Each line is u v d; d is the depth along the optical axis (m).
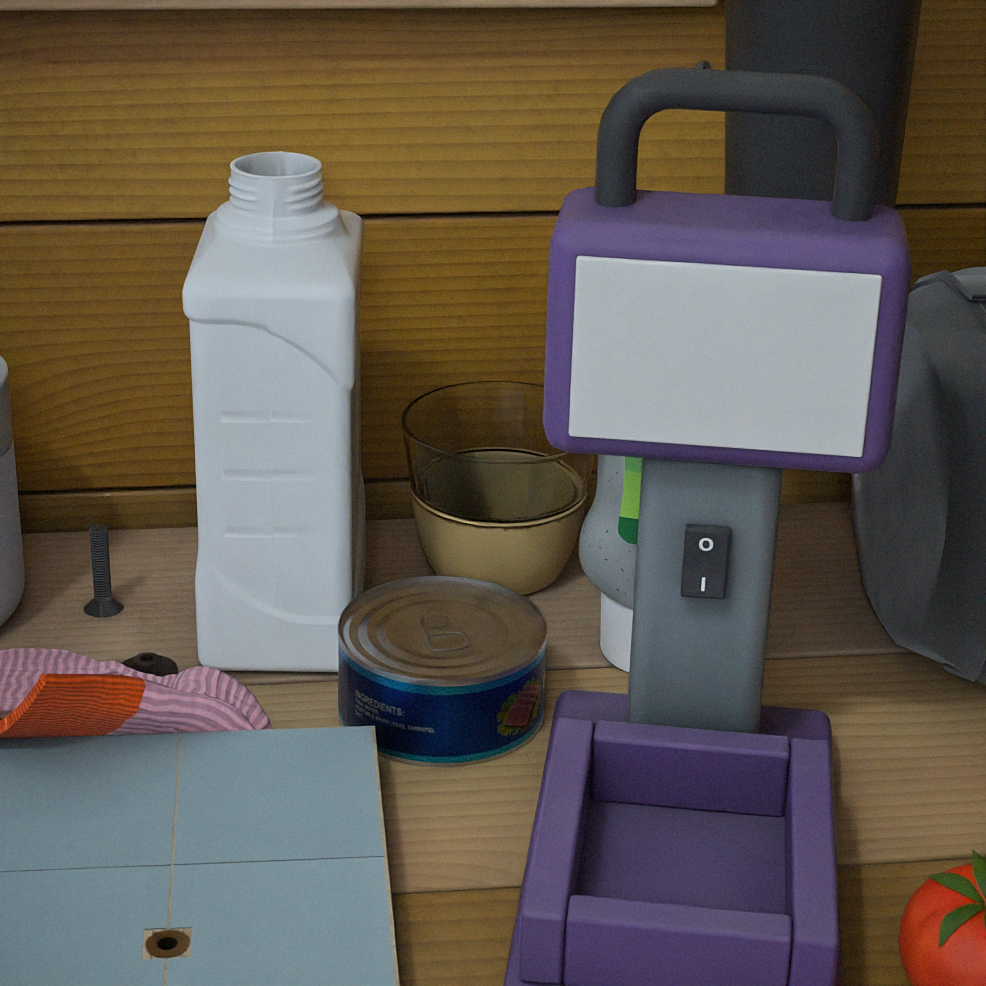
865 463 0.696
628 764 0.741
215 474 0.822
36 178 0.918
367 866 0.714
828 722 0.808
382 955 0.670
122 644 0.885
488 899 0.729
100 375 0.962
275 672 0.867
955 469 0.804
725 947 0.640
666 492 0.725
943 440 0.813
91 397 0.966
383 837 0.731
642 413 0.695
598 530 0.849
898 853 0.761
